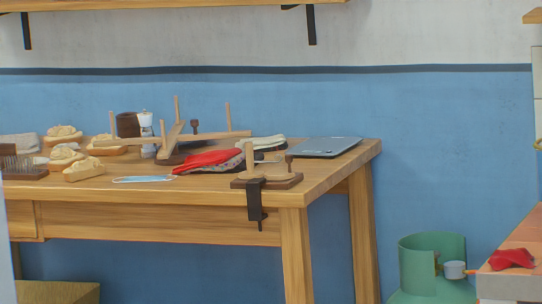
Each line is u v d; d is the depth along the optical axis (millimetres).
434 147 4627
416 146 4648
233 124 4871
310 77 4731
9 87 5165
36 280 5076
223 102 4867
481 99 4534
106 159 4713
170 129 4963
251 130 4591
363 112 4690
